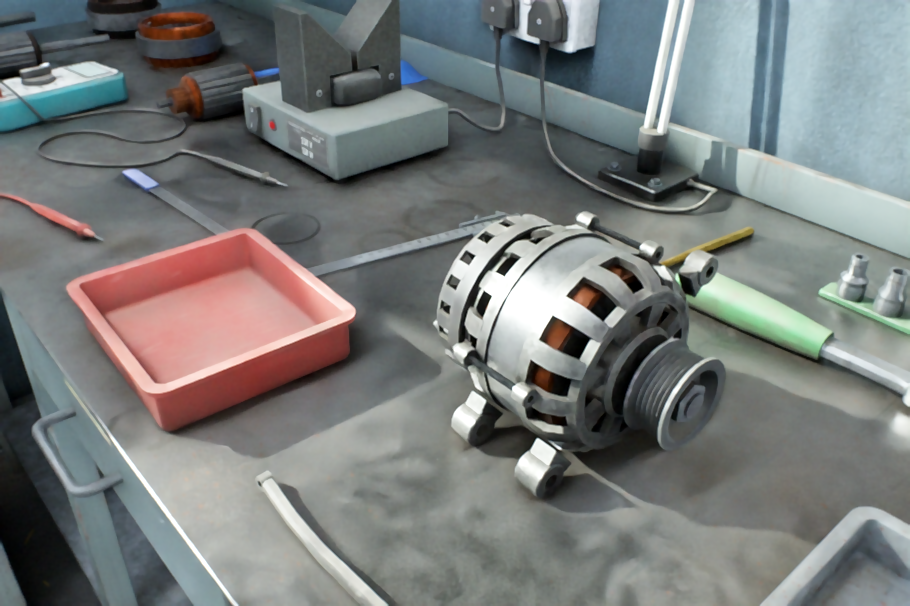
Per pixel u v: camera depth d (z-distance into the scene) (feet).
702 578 1.495
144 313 2.206
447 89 3.896
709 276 1.731
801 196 2.724
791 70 2.684
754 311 2.111
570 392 1.554
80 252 2.518
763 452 1.781
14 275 2.397
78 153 3.193
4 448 5.580
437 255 2.518
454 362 1.872
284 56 2.988
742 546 1.559
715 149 2.917
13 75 4.032
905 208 2.474
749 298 2.131
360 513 1.624
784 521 1.613
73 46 4.174
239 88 3.494
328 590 1.467
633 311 1.552
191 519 1.606
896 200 2.498
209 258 2.320
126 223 2.686
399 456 1.763
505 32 3.418
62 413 2.445
